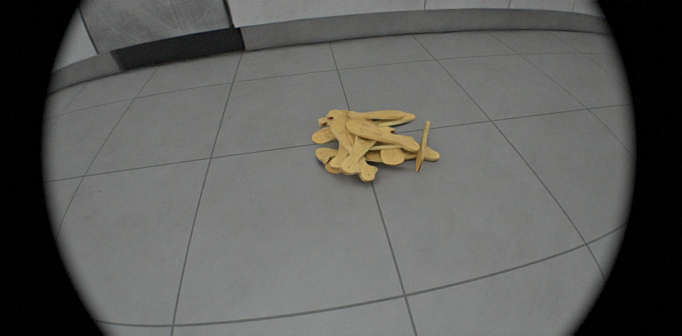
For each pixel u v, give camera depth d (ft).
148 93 2.328
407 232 1.239
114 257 1.174
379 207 1.345
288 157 1.635
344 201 1.381
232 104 2.095
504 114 1.853
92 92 2.470
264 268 1.143
